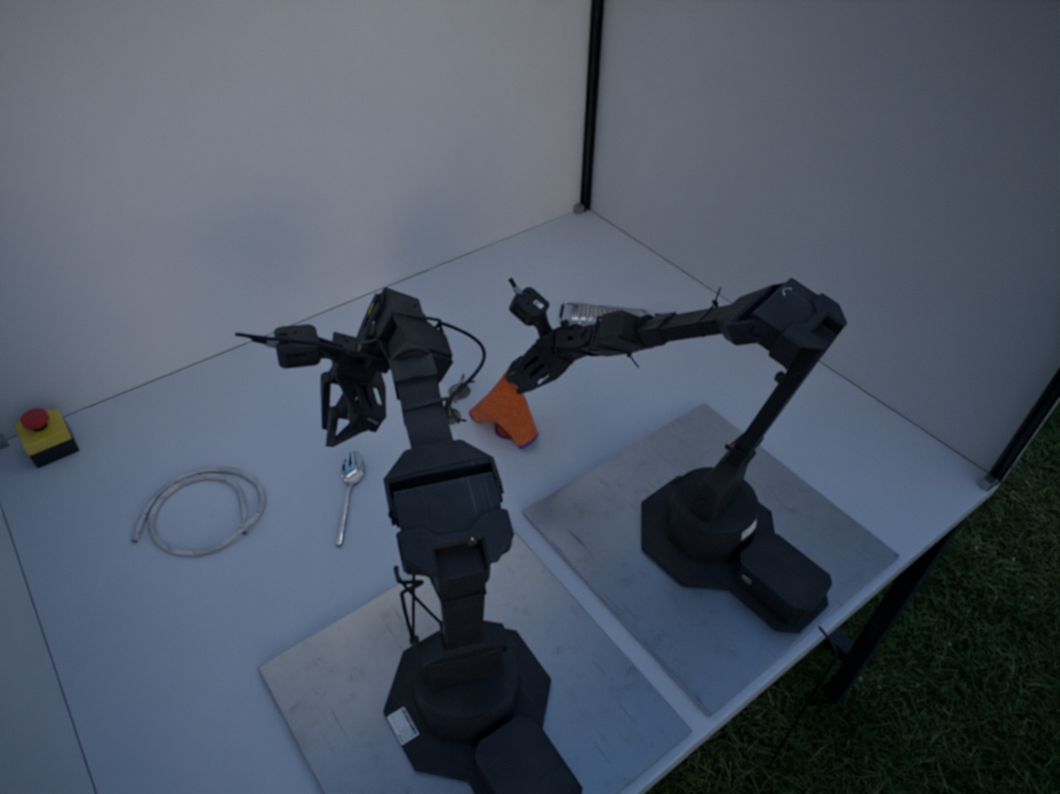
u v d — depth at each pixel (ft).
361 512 4.006
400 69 4.498
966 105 3.487
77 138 3.690
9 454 4.276
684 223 5.315
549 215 5.968
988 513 7.478
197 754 3.139
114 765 3.107
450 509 2.154
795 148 4.323
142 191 4.015
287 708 3.236
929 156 3.725
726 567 3.701
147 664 3.411
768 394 4.644
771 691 6.193
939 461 4.273
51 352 4.218
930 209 3.836
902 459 4.282
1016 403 3.910
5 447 4.313
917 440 4.384
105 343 4.377
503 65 4.913
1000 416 4.013
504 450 4.315
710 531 3.558
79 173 3.784
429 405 2.474
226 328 4.802
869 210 4.114
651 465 4.192
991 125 3.438
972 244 3.740
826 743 5.918
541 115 5.340
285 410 4.528
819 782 5.710
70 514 3.988
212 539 3.882
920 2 3.457
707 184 4.984
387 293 2.837
